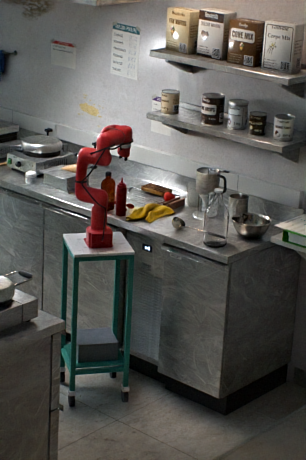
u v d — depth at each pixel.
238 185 6.169
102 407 5.899
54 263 6.389
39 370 4.669
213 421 5.820
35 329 4.614
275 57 5.665
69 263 6.306
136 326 6.144
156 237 5.806
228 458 5.489
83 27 6.739
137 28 6.459
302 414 5.942
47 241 6.387
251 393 6.021
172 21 6.042
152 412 5.876
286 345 6.166
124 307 6.184
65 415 5.802
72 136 6.939
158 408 5.919
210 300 5.676
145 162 6.585
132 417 5.816
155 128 6.533
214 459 5.473
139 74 6.527
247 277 5.697
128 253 5.683
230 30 5.796
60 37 6.883
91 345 5.861
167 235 5.763
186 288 5.766
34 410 4.709
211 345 5.738
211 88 6.203
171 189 6.388
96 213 5.695
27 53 7.105
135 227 5.890
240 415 5.895
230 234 5.826
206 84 6.220
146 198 6.288
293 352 6.227
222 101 5.969
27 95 7.189
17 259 6.594
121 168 6.752
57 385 4.786
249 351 5.890
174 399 6.021
